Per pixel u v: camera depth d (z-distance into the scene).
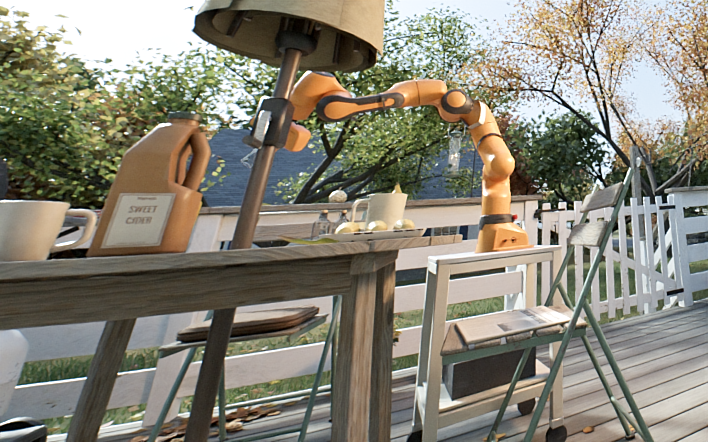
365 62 1.257
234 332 1.128
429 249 2.307
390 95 1.376
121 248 0.538
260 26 1.116
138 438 1.369
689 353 1.963
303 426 1.191
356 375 0.680
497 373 1.221
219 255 0.548
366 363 0.703
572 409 1.467
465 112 1.517
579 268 2.682
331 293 0.713
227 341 0.801
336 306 1.460
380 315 1.154
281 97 0.998
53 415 1.396
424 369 1.323
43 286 0.535
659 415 1.358
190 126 0.646
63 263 0.457
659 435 1.227
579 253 2.719
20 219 0.532
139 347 1.590
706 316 2.651
